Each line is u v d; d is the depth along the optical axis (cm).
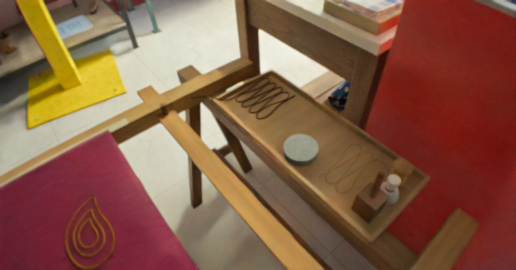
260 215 50.2
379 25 57.9
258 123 67.9
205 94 73.4
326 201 52.6
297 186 58.7
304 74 173.9
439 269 41.8
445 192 62.5
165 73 175.2
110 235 46.5
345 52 71.0
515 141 45.4
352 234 51.0
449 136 55.3
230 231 108.3
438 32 47.2
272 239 47.3
